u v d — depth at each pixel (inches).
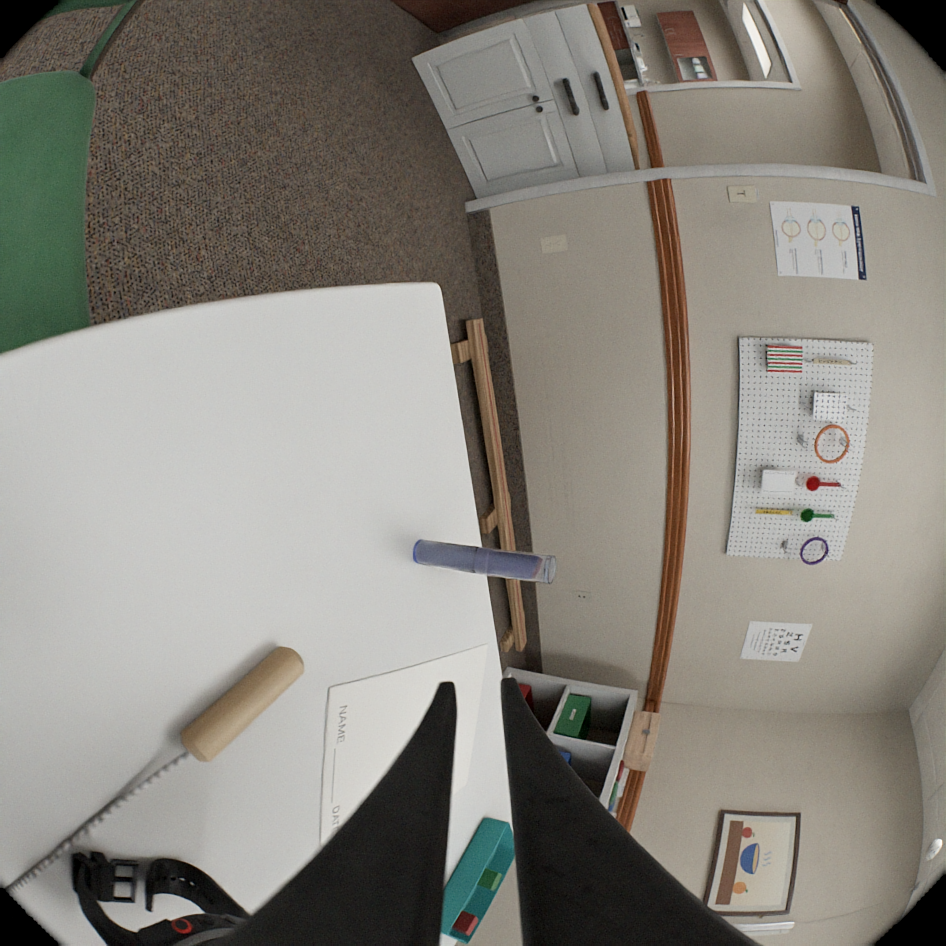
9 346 7.93
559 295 68.67
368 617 8.95
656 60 170.77
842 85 56.25
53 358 3.46
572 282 66.77
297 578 7.21
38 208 7.61
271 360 6.54
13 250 7.26
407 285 9.72
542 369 75.33
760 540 66.49
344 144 41.81
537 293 70.21
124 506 4.46
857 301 45.58
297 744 6.95
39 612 3.30
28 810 2.28
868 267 42.48
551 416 78.03
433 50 48.12
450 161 63.31
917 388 44.20
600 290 65.24
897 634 56.95
